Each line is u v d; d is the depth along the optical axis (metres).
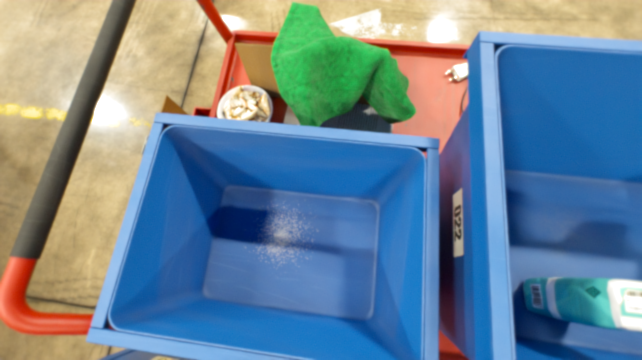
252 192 0.611
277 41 0.523
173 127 0.421
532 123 0.456
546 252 0.550
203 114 0.755
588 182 0.583
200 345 0.336
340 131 0.404
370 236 0.574
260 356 0.329
